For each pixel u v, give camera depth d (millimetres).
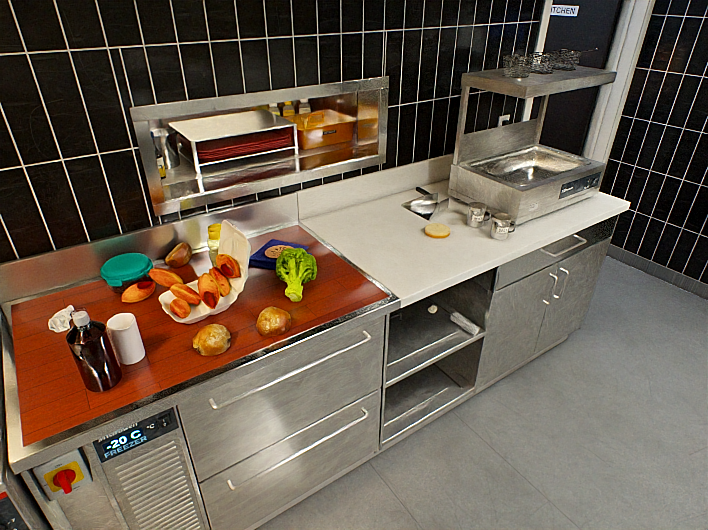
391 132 2119
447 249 1802
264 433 1472
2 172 1362
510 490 1911
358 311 1462
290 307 1477
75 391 1173
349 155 2104
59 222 1505
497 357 2175
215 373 1230
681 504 1862
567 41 3211
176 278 1548
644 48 2933
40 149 1390
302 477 1697
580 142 3355
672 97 2884
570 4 3121
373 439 1864
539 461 2027
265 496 1620
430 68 2086
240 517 1591
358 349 1557
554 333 2431
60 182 1457
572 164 2231
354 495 1890
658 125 2994
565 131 3420
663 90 2914
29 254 1496
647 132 3060
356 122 2194
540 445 2097
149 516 1347
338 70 1833
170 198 1684
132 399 1151
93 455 1145
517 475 1969
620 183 3303
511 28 2260
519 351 2283
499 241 1858
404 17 1899
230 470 1457
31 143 1371
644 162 3129
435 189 2320
